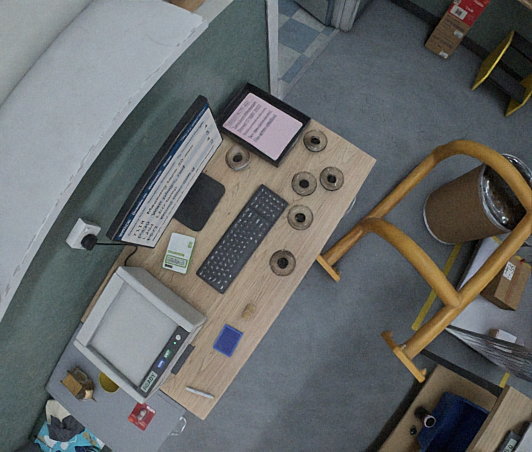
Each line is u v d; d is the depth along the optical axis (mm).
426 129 2017
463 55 2147
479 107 2060
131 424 1032
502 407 909
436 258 1864
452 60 2133
